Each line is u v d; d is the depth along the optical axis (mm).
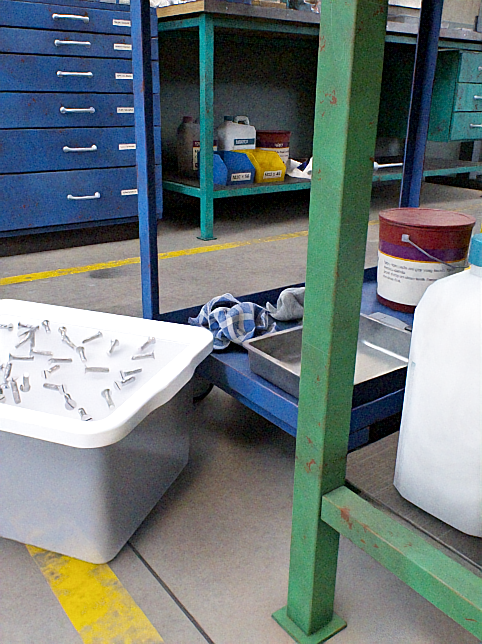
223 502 935
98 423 700
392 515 913
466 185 4130
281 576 794
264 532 873
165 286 1955
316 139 533
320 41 507
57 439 698
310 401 611
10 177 2142
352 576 797
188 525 884
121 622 721
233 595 763
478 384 520
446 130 3384
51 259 2237
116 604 746
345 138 507
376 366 1045
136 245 2459
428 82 1423
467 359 522
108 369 880
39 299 1813
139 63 986
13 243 2265
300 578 687
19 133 2118
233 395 995
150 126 1053
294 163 2973
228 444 1088
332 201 532
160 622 722
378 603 755
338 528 622
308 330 592
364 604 753
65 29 2110
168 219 2963
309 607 685
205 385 1218
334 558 683
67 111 2164
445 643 702
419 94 1443
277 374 955
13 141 2113
